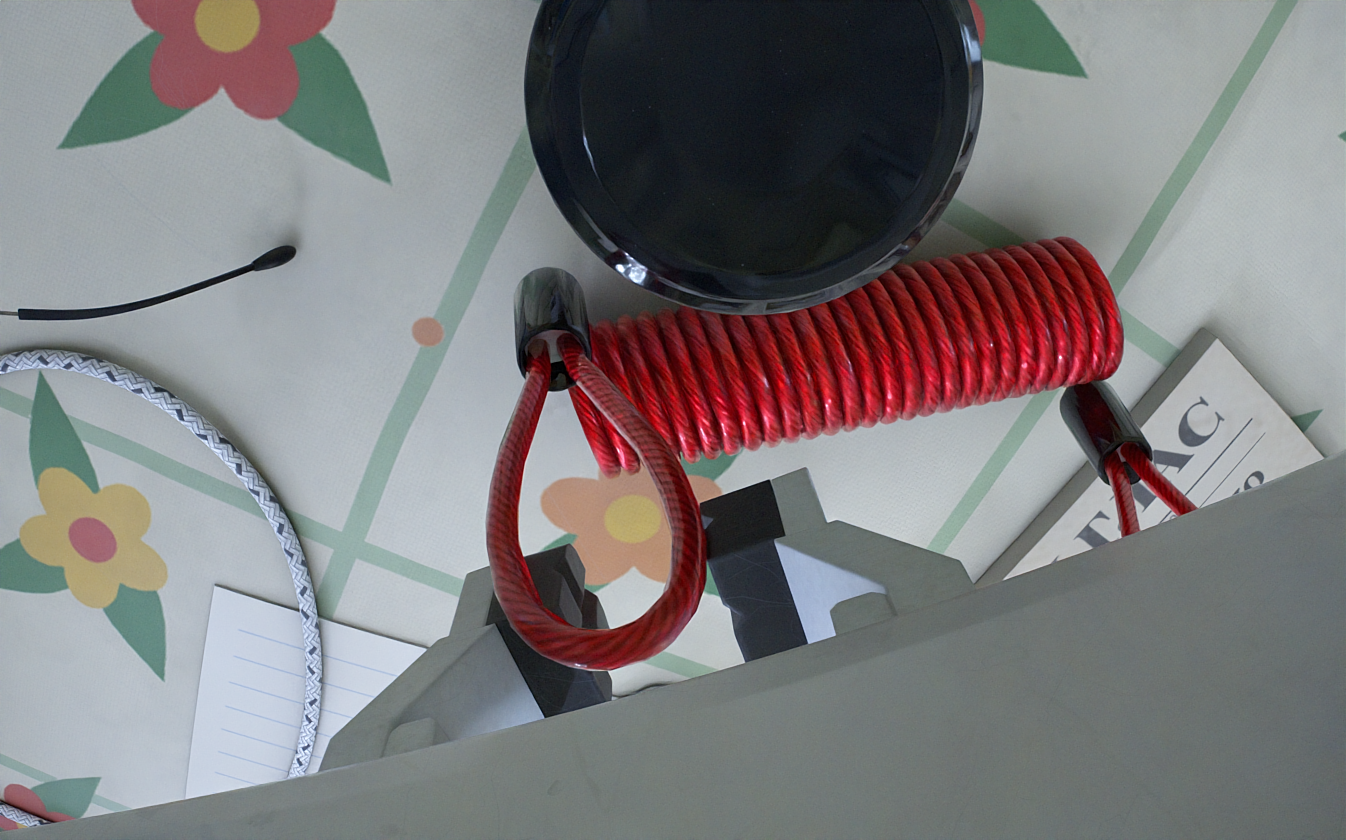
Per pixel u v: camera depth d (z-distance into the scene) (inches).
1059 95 8.12
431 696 4.01
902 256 5.59
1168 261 8.95
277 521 9.12
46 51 7.05
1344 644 2.10
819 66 5.04
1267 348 9.53
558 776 2.76
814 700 2.70
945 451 9.68
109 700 10.22
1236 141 8.43
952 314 7.66
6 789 10.82
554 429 9.16
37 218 7.69
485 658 4.32
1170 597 2.52
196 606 9.71
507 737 3.05
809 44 4.98
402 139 7.81
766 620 4.44
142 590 9.56
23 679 9.99
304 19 7.26
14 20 6.88
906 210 5.37
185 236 7.96
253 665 10.07
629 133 5.09
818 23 4.93
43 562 9.30
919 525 10.06
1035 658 2.53
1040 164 8.40
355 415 8.90
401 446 9.09
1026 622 2.67
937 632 2.78
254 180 7.82
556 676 4.54
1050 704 2.36
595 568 9.91
